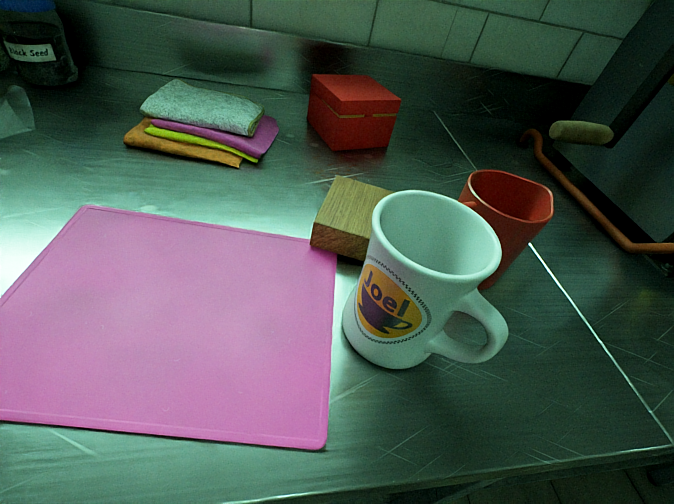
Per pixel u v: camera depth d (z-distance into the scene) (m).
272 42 0.575
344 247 0.357
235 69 0.597
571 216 0.514
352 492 0.229
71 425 0.219
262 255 0.347
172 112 0.449
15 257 0.298
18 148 0.394
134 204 0.367
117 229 0.336
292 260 0.350
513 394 0.294
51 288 0.281
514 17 0.613
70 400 0.229
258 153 0.451
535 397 0.296
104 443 0.218
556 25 0.632
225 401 0.246
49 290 0.280
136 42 0.549
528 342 0.336
